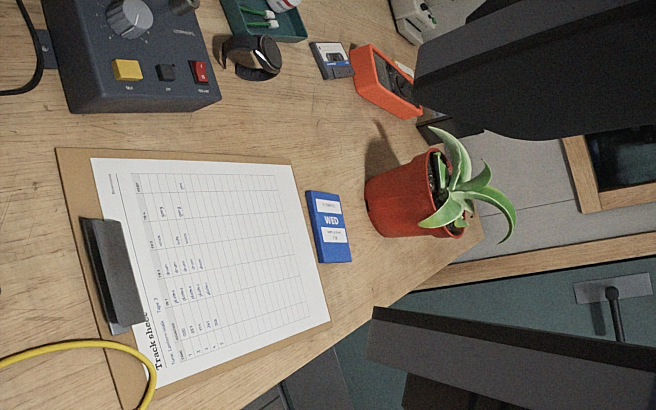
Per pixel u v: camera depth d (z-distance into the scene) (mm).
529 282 1380
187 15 501
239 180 591
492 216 1375
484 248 1409
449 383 51
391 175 821
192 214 524
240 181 593
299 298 646
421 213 786
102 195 440
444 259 1084
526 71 53
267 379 581
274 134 670
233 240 567
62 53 412
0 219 366
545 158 1273
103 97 408
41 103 405
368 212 838
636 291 1258
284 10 708
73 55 407
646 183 1185
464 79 58
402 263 913
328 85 812
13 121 382
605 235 1260
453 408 56
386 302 840
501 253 1393
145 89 443
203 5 594
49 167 405
